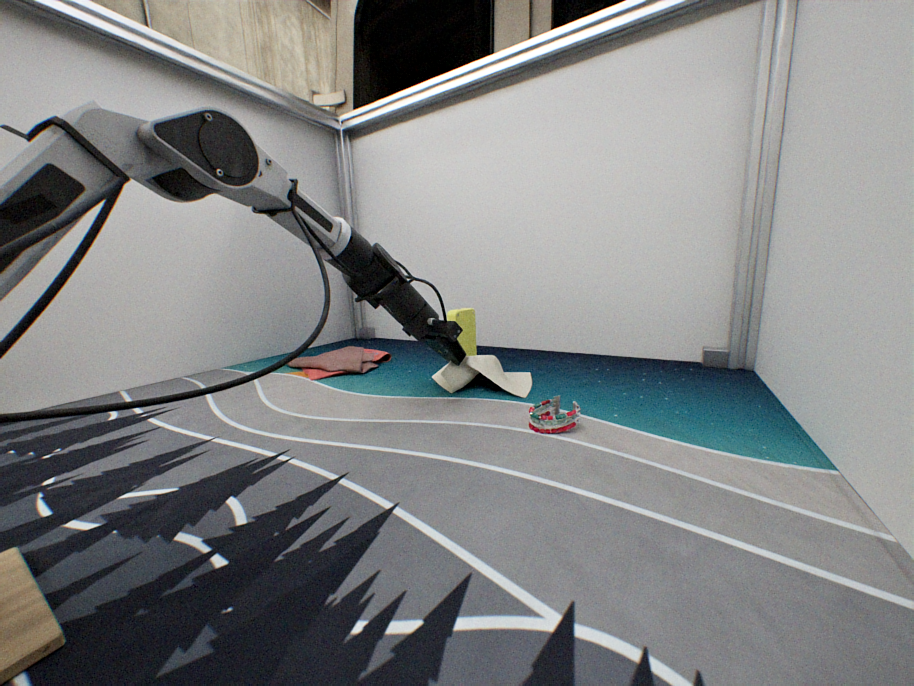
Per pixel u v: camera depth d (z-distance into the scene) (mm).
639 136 728
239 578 245
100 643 204
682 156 696
